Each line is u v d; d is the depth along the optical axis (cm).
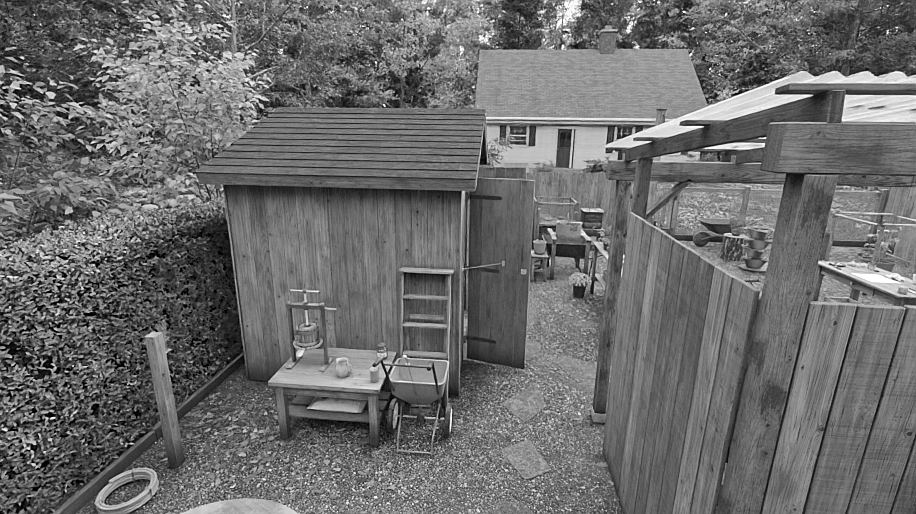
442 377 339.0
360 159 349.9
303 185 335.4
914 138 113.1
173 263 364.2
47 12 1245.6
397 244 354.9
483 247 409.6
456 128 401.2
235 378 408.3
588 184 951.2
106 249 292.6
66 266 267.6
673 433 192.7
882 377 129.8
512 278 406.9
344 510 267.6
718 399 155.6
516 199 387.8
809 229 121.4
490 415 360.0
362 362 341.2
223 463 302.7
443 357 350.1
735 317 146.6
